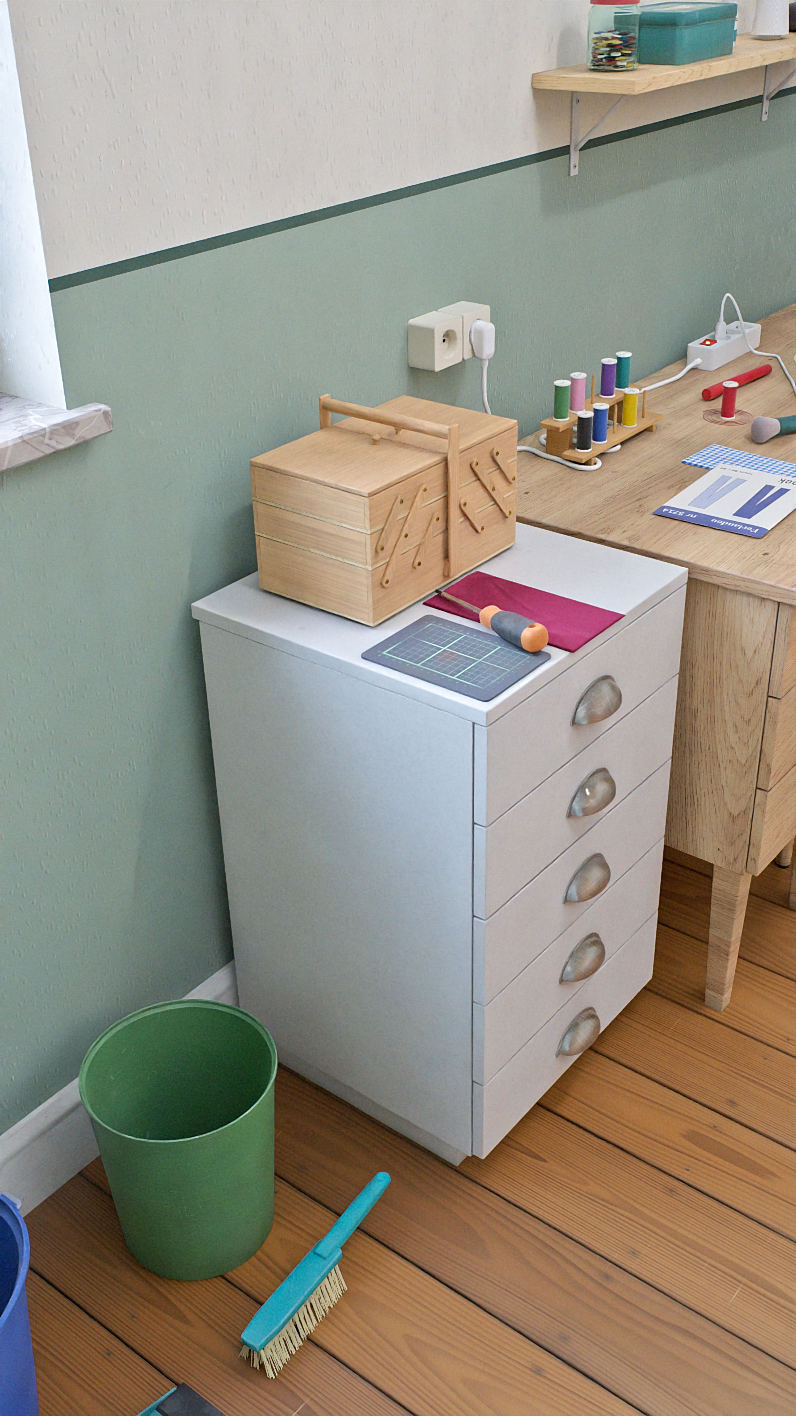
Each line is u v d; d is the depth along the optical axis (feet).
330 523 5.396
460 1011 5.728
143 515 5.477
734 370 8.291
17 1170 5.965
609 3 6.386
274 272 5.649
